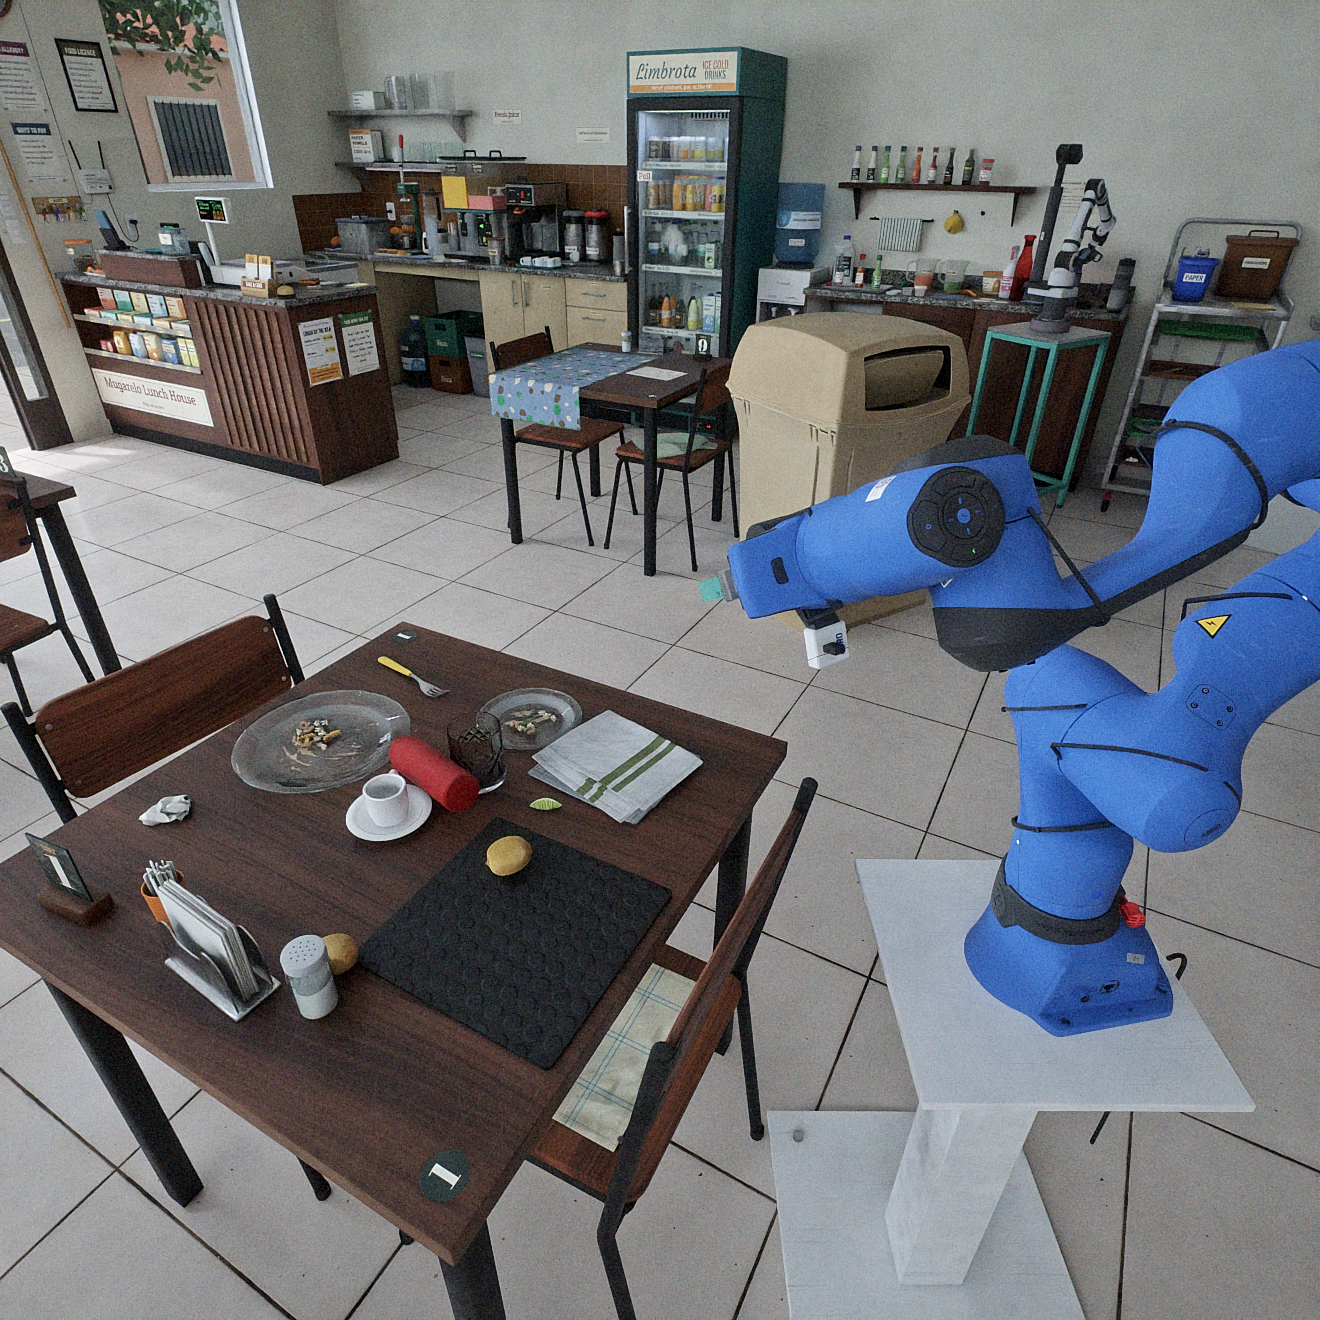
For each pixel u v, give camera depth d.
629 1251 1.351
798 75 4.532
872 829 2.200
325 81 5.794
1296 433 0.618
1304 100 3.632
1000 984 0.932
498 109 5.459
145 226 5.022
